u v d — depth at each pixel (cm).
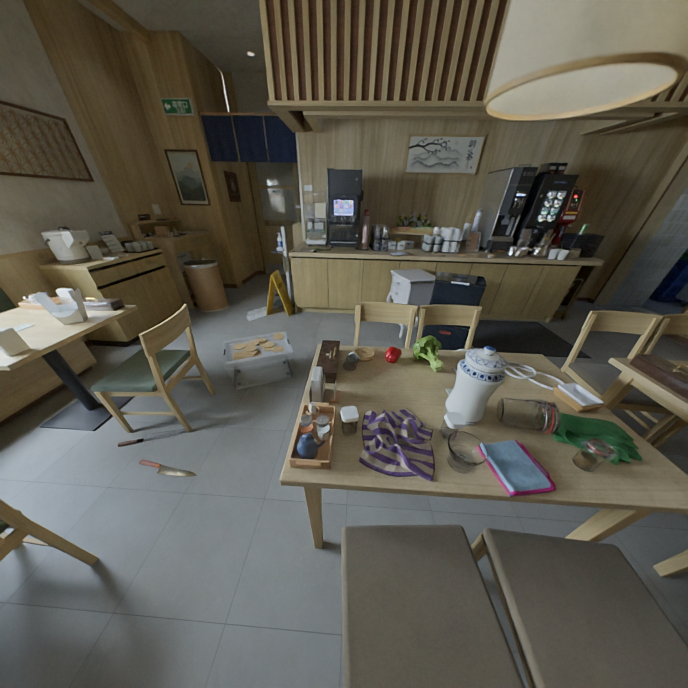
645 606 65.0
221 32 263.9
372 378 103.7
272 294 325.8
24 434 158.4
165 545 109.1
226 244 385.4
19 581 98.1
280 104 217.6
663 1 31.9
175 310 310.8
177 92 289.7
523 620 62.4
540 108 58.2
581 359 247.9
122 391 138.0
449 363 114.4
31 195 200.9
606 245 353.8
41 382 180.1
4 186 185.4
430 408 89.1
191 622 89.4
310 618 90.8
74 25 224.8
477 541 84.4
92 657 82.3
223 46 288.0
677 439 164.2
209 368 223.5
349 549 74.5
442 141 299.1
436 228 323.0
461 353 122.3
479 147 300.1
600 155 298.6
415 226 339.7
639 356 112.6
